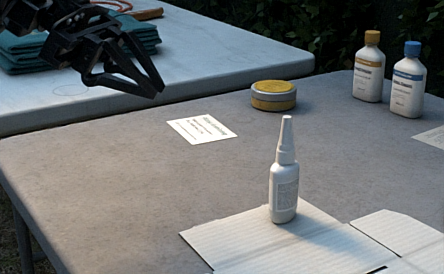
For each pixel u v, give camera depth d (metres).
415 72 0.974
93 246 0.655
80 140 0.921
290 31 1.859
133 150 0.887
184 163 0.847
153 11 1.707
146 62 0.693
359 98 1.089
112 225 0.695
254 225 0.690
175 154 0.875
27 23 0.647
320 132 0.951
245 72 1.261
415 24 1.417
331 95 1.112
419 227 0.686
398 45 1.441
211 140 0.919
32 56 1.218
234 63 1.303
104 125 0.977
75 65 0.643
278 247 0.650
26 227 1.196
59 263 0.646
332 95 1.112
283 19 1.789
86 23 0.687
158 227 0.692
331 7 1.614
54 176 0.809
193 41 1.479
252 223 0.694
